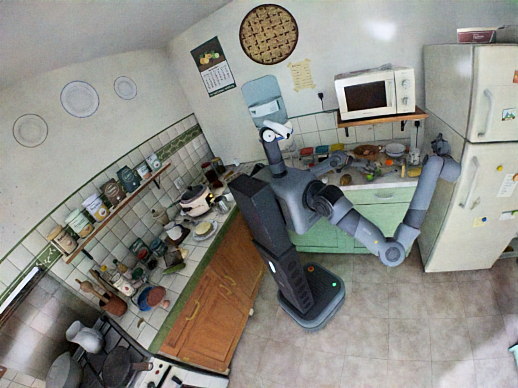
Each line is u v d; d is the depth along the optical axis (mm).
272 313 1495
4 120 506
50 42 487
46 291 652
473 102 511
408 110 875
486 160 588
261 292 1701
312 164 1482
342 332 1174
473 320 785
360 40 981
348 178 1111
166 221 1204
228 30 1202
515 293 709
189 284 928
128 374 593
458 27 655
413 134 1221
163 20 936
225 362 1112
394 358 884
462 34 498
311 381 968
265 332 1372
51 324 626
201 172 1883
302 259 1853
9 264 511
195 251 1125
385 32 886
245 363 1198
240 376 1120
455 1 569
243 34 1173
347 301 1353
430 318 965
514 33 350
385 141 1336
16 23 275
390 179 1064
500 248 784
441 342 808
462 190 726
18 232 578
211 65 1425
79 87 847
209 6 1009
